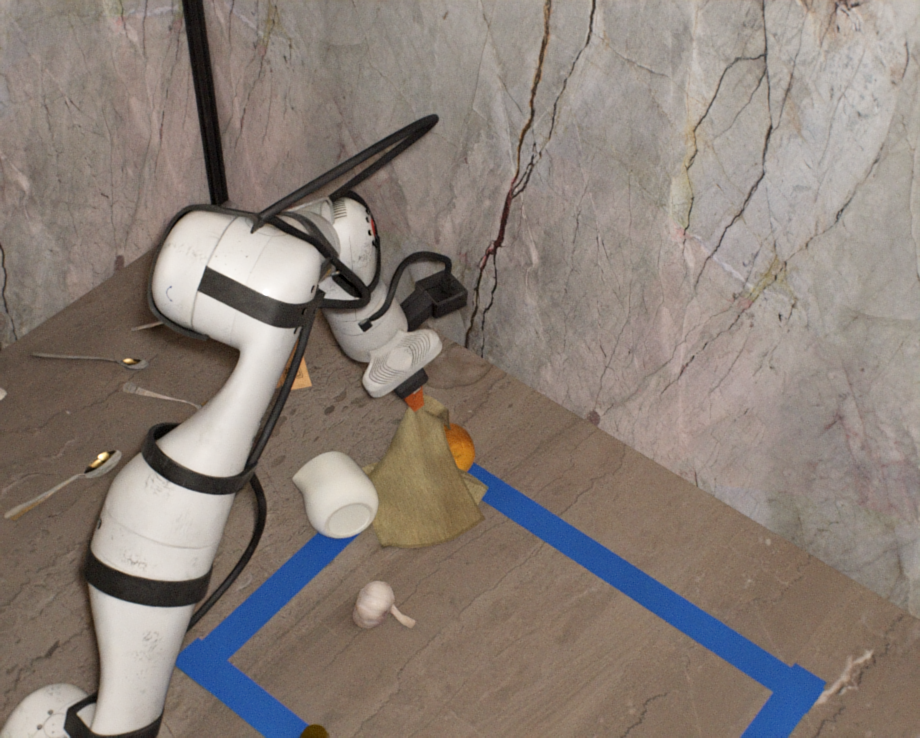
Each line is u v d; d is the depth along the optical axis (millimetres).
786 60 1277
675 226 1491
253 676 1531
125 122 1834
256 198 2003
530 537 1667
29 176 1746
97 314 1907
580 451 1759
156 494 1024
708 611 1601
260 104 1861
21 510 1672
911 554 1546
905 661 1561
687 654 1561
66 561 1629
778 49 1276
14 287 1820
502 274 1733
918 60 1190
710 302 1523
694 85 1364
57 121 1739
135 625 1050
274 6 1721
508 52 1503
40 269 1842
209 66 1881
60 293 1894
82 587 1605
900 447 1464
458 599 1605
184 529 1033
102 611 1052
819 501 1594
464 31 1529
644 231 1526
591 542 1663
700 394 1621
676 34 1342
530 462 1745
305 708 1505
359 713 1503
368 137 1750
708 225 1459
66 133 1761
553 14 1430
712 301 1520
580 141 1510
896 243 1315
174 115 1902
